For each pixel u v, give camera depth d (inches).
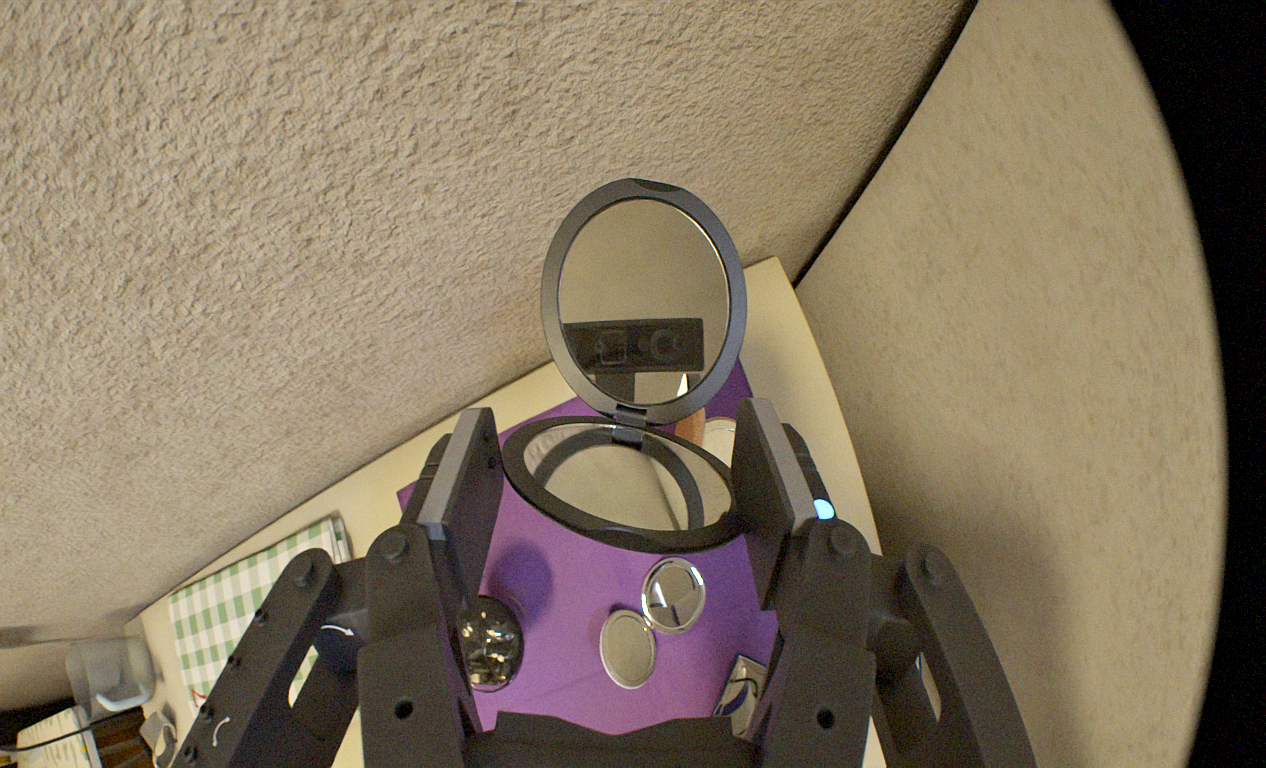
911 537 12.66
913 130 6.56
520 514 14.75
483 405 15.31
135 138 3.12
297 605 2.75
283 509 17.80
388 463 15.96
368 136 5.23
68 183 2.79
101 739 62.91
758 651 12.74
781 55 5.66
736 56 5.66
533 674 14.31
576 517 3.60
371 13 3.60
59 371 4.86
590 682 13.85
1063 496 4.65
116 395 6.46
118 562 13.17
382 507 15.90
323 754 2.77
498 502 4.51
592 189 8.32
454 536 3.28
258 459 12.54
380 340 10.25
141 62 2.43
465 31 4.32
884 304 10.93
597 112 6.39
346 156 5.35
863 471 15.45
